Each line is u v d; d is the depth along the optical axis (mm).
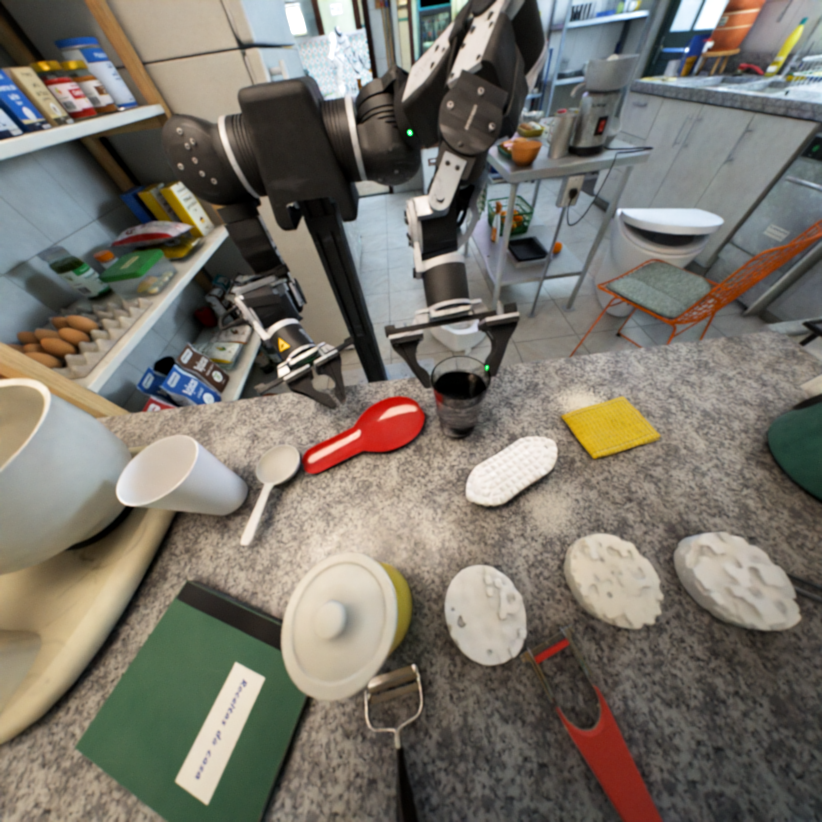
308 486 399
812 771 214
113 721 259
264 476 399
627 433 393
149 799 229
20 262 734
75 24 773
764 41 1869
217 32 805
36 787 248
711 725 233
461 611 282
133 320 724
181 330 1211
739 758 221
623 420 405
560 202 1363
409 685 262
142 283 824
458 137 258
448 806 221
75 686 288
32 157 785
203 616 303
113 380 920
